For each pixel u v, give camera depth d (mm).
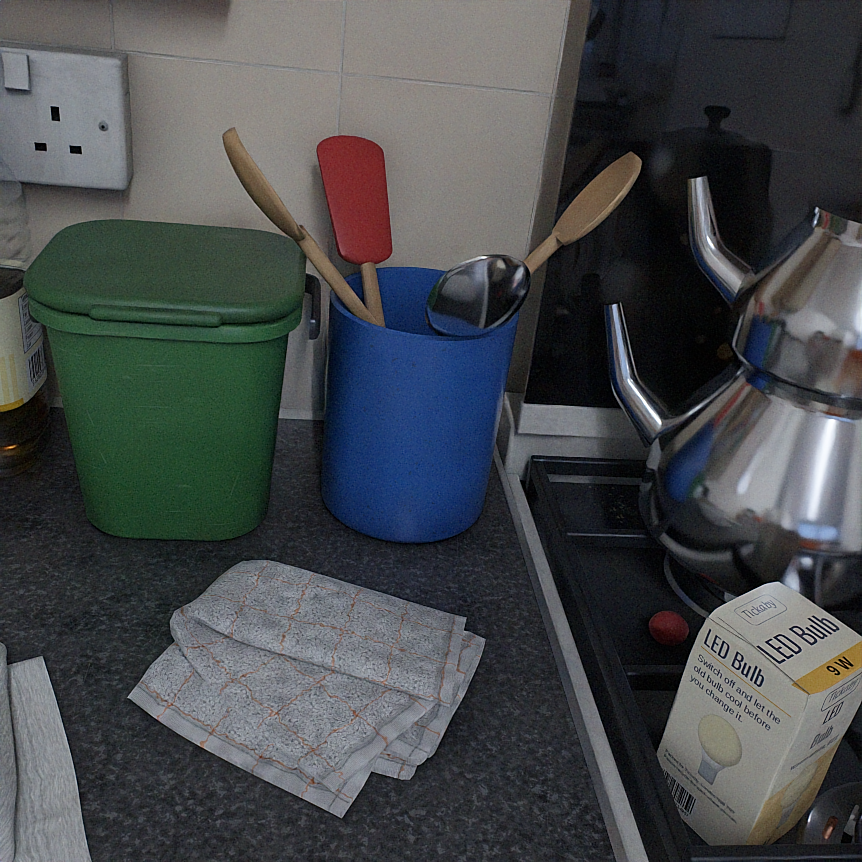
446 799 442
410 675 467
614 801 462
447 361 547
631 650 573
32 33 597
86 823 410
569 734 487
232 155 500
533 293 723
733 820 435
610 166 597
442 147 659
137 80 617
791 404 529
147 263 537
